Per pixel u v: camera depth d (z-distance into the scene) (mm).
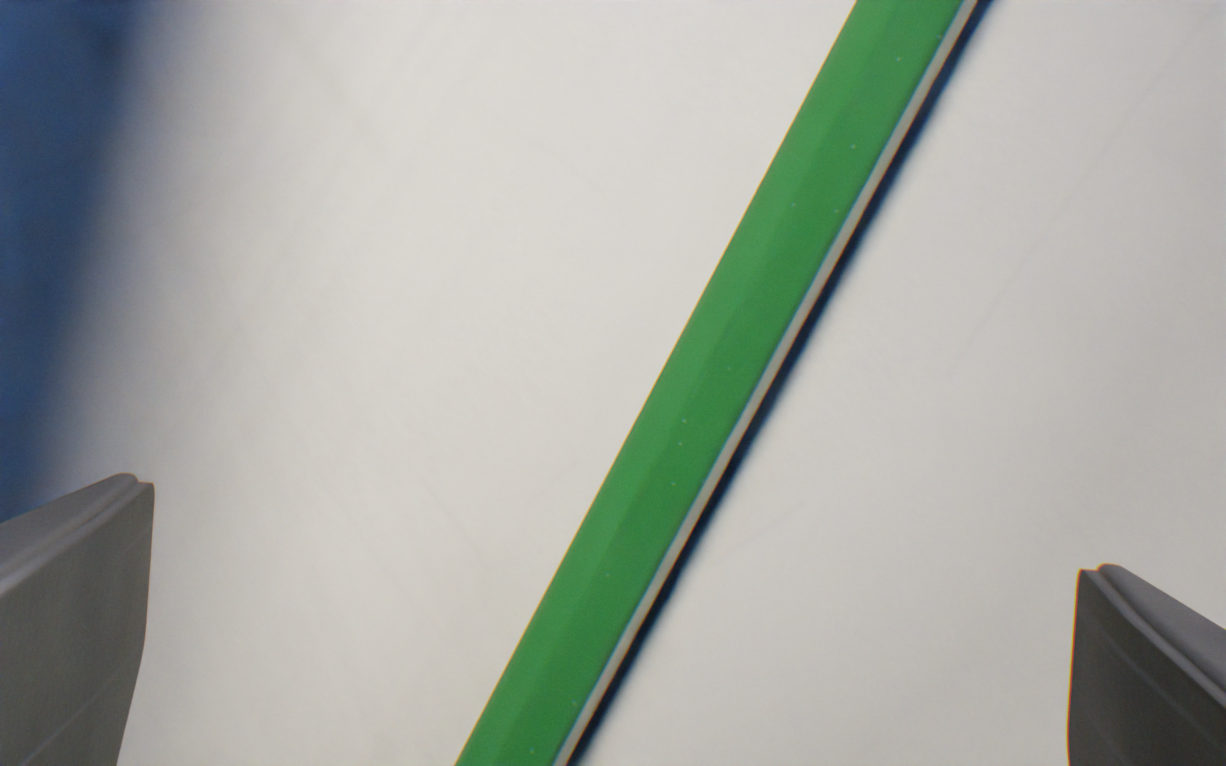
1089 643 138
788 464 167
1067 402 162
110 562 138
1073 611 164
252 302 173
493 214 168
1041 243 161
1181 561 162
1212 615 163
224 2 170
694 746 172
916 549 166
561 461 170
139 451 177
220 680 178
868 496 166
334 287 172
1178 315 160
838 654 168
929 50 154
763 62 163
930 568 166
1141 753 124
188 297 174
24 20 173
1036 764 167
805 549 168
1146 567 163
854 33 156
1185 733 117
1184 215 159
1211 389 160
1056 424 163
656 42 164
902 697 168
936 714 168
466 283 169
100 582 136
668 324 167
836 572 167
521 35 166
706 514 169
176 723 180
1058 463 163
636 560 163
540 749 167
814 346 165
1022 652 166
